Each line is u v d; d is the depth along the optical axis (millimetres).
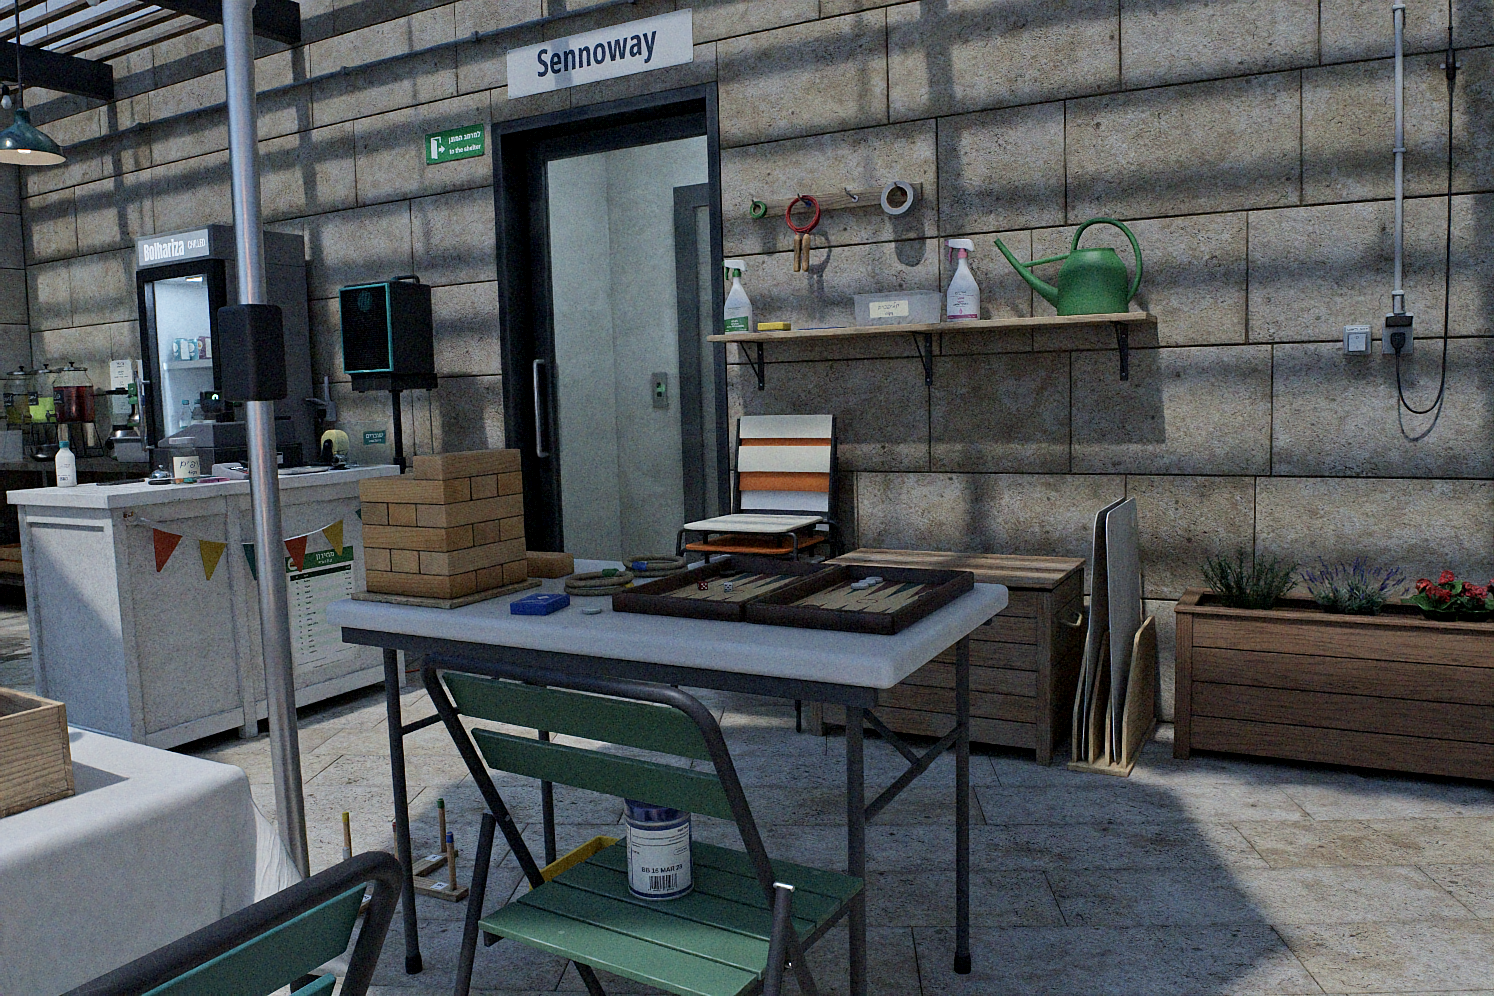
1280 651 2972
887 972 2035
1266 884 2323
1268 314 3210
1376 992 1883
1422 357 3025
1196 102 3242
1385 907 2189
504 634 1764
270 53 5150
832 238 3858
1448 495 3028
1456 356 2983
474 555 1948
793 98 3873
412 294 4382
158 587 3302
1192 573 3391
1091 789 2925
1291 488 3228
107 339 6018
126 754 1103
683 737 1130
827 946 2141
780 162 3924
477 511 1954
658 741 1156
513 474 2037
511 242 4600
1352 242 3081
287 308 4997
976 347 3651
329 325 5129
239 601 3538
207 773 1031
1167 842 2565
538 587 2067
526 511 4731
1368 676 2870
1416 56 2950
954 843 2611
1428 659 2796
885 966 2057
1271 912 2197
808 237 3806
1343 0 3021
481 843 1400
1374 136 3023
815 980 2016
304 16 5015
